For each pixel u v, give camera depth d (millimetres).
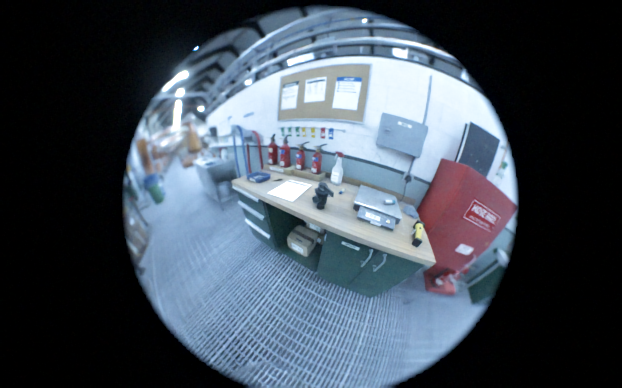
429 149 558
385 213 557
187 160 4099
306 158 1092
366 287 721
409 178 695
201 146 4807
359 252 558
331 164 1008
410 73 333
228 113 1263
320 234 1199
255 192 708
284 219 1088
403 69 339
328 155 978
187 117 11464
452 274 610
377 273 581
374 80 488
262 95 895
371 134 729
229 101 1123
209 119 1644
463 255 414
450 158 486
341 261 671
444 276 697
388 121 550
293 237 1074
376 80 482
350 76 530
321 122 846
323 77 603
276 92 826
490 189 201
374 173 869
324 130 824
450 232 443
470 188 292
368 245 475
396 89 459
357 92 588
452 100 272
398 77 396
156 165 2645
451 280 718
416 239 415
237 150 1578
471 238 351
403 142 570
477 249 326
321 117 812
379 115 626
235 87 979
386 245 438
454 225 414
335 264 721
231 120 1303
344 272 729
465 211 346
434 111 402
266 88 830
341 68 511
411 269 447
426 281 881
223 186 1688
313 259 1090
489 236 245
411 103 465
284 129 1027
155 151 2277
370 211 573
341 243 583
